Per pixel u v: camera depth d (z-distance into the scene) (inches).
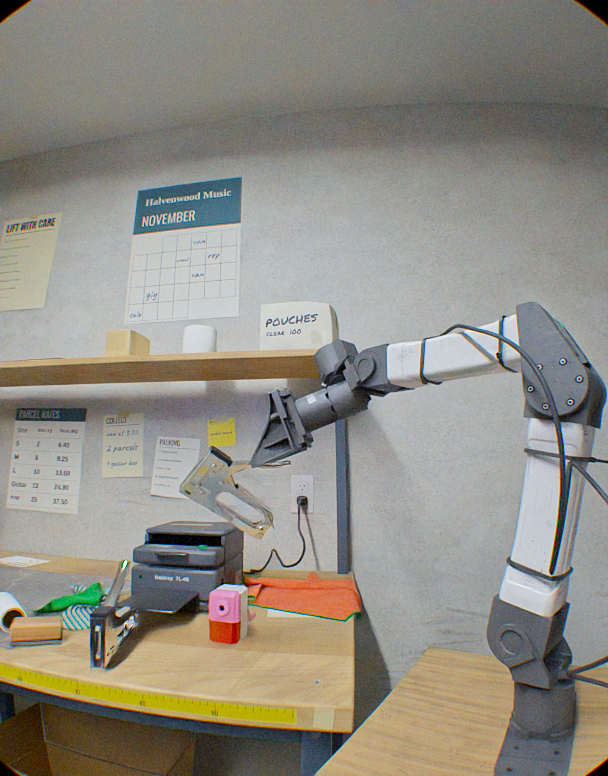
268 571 45.72
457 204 53.60
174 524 38.29
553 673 14.26
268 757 42.99
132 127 61.52
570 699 13.98
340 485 46.38
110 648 21.56
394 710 17.78
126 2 41.09
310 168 57.35
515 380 48.23
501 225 52.28
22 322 58.26
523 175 53.36
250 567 47.66
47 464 53.21
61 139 62.62
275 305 42.52
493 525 45.37
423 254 52.74
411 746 14.92
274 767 42.66
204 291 55.34
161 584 32.11
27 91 52.20
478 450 47.20
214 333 46.03
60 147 64.38
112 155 62.51
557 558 14.50
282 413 24.41
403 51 49.15
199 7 42.93
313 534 47.56
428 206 54.02
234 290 54.84
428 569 45.31
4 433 55.04
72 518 51.40
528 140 54.37
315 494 48.43
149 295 56.26
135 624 26.25
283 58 50.61
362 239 54.17
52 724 36.35
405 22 44.99
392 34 46.78
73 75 50.81
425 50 48.79
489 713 16.88
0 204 63.81
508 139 54.75
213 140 60.50
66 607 29.39
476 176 54.12
